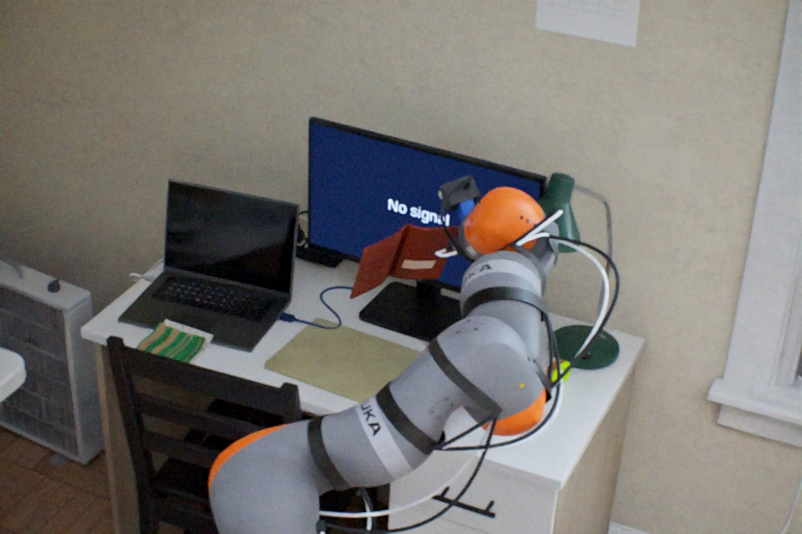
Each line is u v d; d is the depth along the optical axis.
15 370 2.855
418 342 3.009
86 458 3.731
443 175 2.870
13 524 3.529
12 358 2.889
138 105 3.425
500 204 2.451
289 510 2.150
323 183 3.021
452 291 3.191
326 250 3.105
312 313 3.089
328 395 2.831
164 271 3.189
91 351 3.611
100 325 3.011
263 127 3.294
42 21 3.431
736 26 2.685
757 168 2.808
